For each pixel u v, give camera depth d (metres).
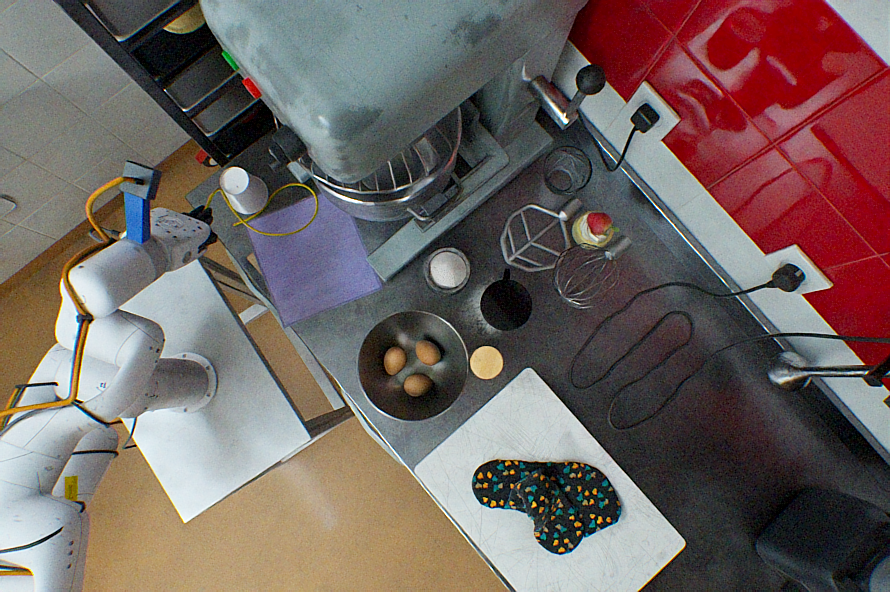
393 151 0.695
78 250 2.028
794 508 1.103
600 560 1.106
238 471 1.187
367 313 1.165
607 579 1.102
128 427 1.192
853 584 0.920
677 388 1.157
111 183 0.747
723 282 1.111
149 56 1.069
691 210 1.070
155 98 1.031
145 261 0.828
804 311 0.997
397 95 0.596
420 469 1.118
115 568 1.907
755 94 0.759
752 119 0.795
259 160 1.197
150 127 1.817
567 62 1.068
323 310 1.163
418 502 1.957
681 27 0.786
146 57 1.069
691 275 1.191
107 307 0.768
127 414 0.914
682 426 1.155
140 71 0.956
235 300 2.021
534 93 0.905
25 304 2.001
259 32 0.587
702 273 1.153
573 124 1.166
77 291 0.755
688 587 1.119
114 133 1.728
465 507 1.111
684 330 1.177
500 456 1.124
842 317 0.925
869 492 1.148
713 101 0.831
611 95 1.026
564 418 1.136
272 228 1.178
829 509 1.035
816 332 1.011
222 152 1.418
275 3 0.589
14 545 0.694
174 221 0.930
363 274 1.173
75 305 0.756
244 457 1.191
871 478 1.152
